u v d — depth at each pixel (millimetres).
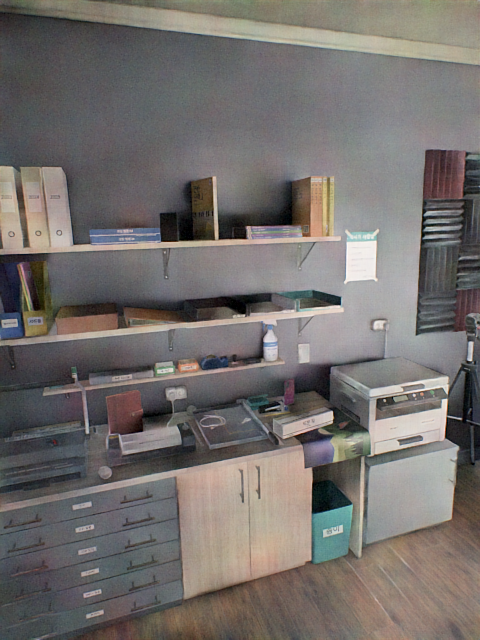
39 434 1941
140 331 1965
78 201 2083
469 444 3236
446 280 2842
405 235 2710
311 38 2270
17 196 1775
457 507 2738
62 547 1799
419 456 2324
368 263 2660
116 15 1969
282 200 2409
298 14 2092
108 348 2259
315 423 2186
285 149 2360
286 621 1980
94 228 2128
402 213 2673
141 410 2169
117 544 1875
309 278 2553
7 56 1886
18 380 2148
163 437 1973
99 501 1812
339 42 2324
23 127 1954
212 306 2388
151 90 2093
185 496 1936
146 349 2323
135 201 2165
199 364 2435
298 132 2365
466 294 2897
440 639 1871
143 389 2360
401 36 2372
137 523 1886
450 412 3114
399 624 1948
